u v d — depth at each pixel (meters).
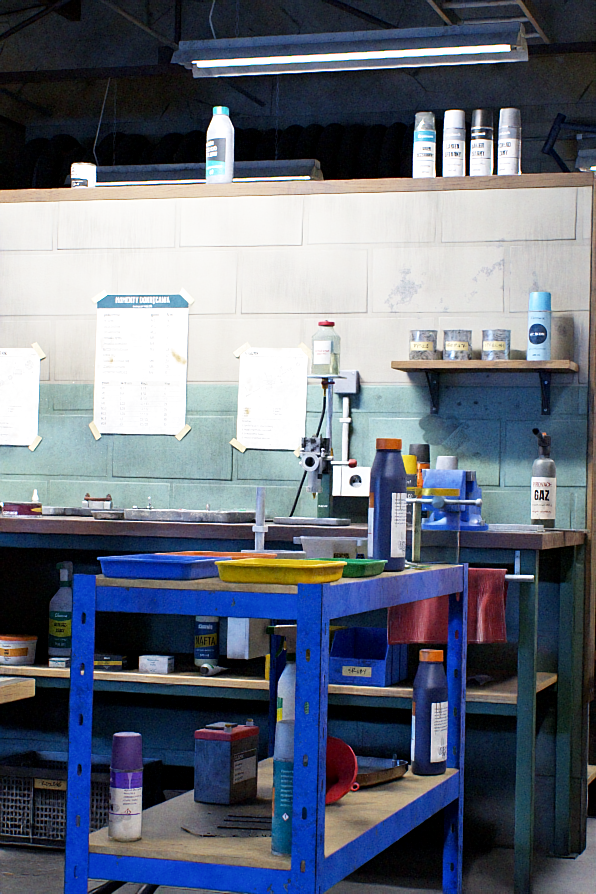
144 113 9.943
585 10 9.225
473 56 6.403
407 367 5.027
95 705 5.456
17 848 4.914
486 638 4.352
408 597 3.111
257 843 2.753
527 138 9.251
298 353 5.289
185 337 5.396
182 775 5.365
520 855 4.401
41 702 5.509
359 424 5.233
